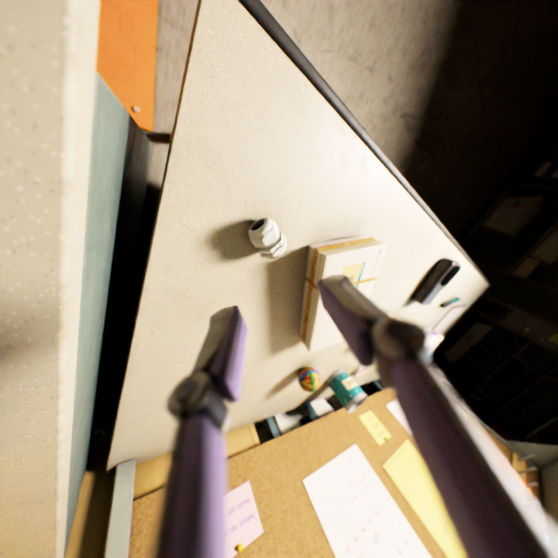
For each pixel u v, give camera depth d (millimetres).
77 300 100
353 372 731
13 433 107
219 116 160
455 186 1916
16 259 71
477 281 875
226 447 469
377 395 843
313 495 433
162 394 306
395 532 436
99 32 572
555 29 1423
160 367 275
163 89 697
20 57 51
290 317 356
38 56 52
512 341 2398
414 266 485
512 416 2315
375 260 287
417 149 1421
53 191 66
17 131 57
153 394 297
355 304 59
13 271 72
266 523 366
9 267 71
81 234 87
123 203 202
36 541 171
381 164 265
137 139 220
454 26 1065
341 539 389
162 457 407
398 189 307
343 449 560
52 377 100
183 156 163
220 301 262
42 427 113
